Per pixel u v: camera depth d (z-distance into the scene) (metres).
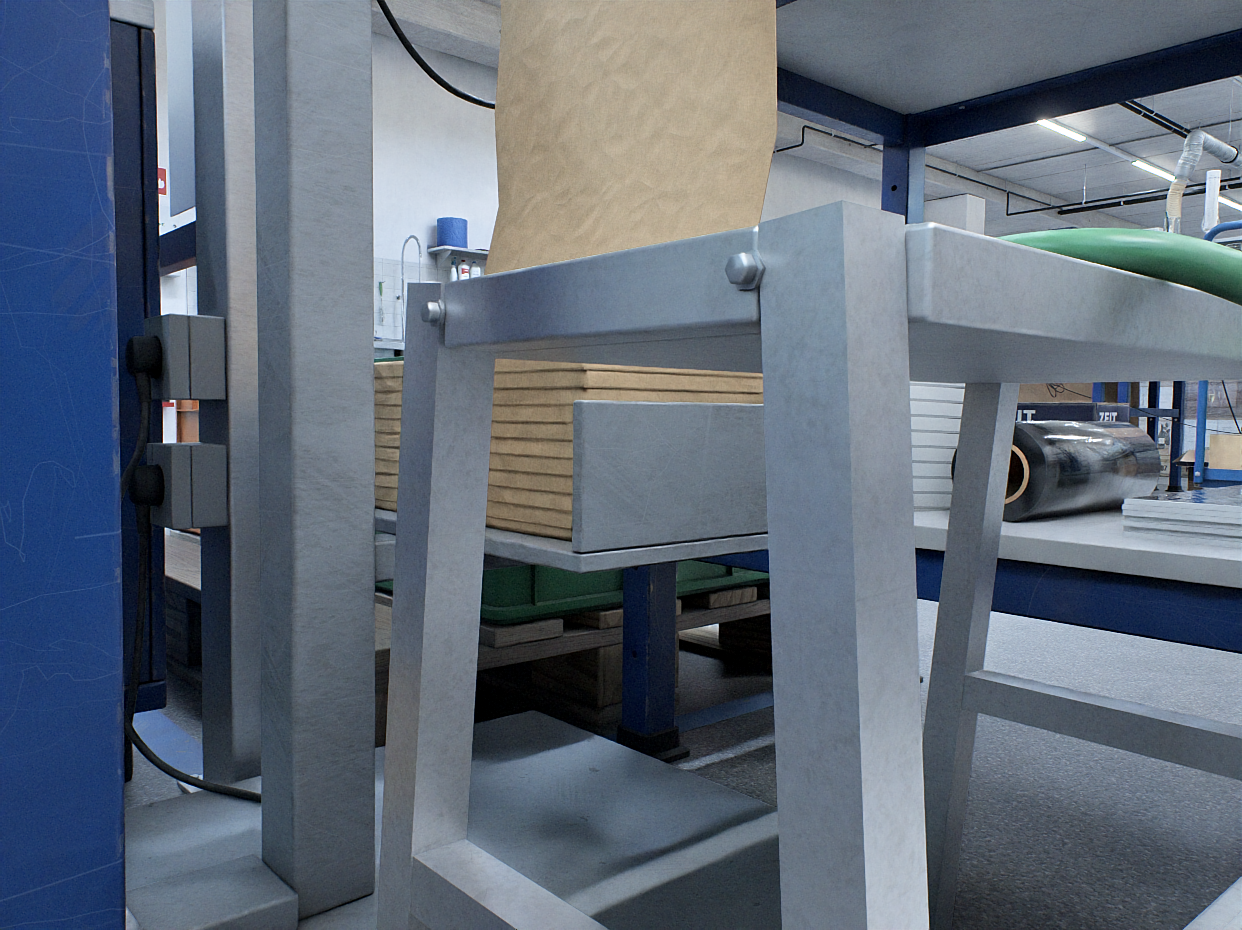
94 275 0.327
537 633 1.143
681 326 0.260
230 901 0.627
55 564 0.324
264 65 0.644
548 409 0.611
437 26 7.202
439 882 0.363
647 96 0.801
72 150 0.321
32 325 0.316
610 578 1.224
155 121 0.978
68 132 0.320
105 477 0.332
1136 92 1.178
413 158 7.901
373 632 0.675
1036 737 1.194
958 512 0.653
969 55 1.148
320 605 0.648
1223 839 0.913
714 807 0.844
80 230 0.324
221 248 0.913
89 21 0.323
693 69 0.760
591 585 1.203
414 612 0.371
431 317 0.347
